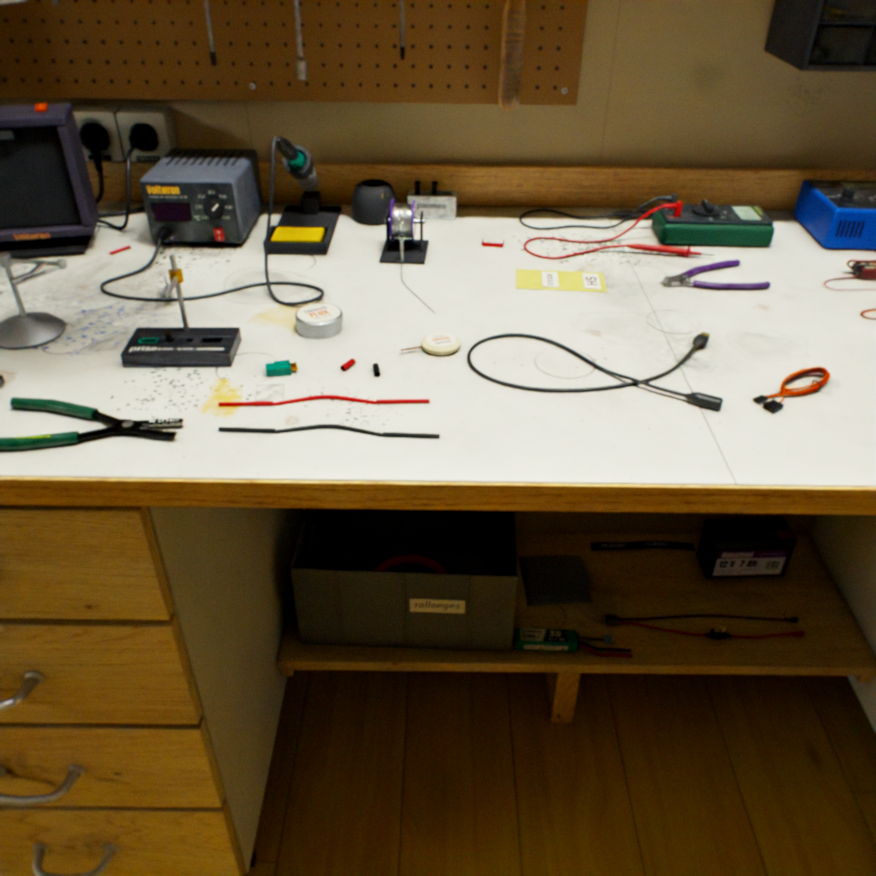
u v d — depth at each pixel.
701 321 0.906
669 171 1.184
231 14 1.057
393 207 1.023
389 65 1.093
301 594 1.276
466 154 1.196
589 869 1.236
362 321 0.895
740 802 1.329
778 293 0.970
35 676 0.845
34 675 0.844
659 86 1.139
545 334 0.875
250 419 0.730
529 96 1.115
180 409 0.743
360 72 1.098
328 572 1.245
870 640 1.363
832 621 1.405
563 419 0.737
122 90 1.113
